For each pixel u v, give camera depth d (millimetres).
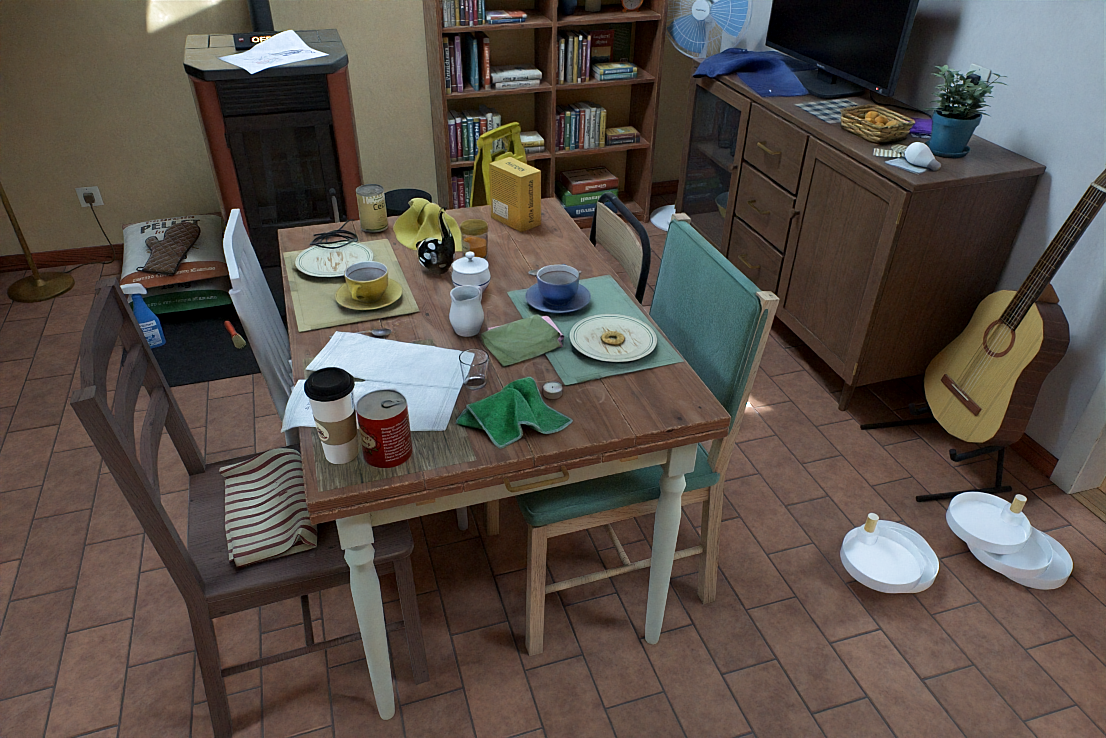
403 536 1686
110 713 1854
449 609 2089
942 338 2635
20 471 2501
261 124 2748
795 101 2829
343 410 1362
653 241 3851
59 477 2480
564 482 1590
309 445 1472
